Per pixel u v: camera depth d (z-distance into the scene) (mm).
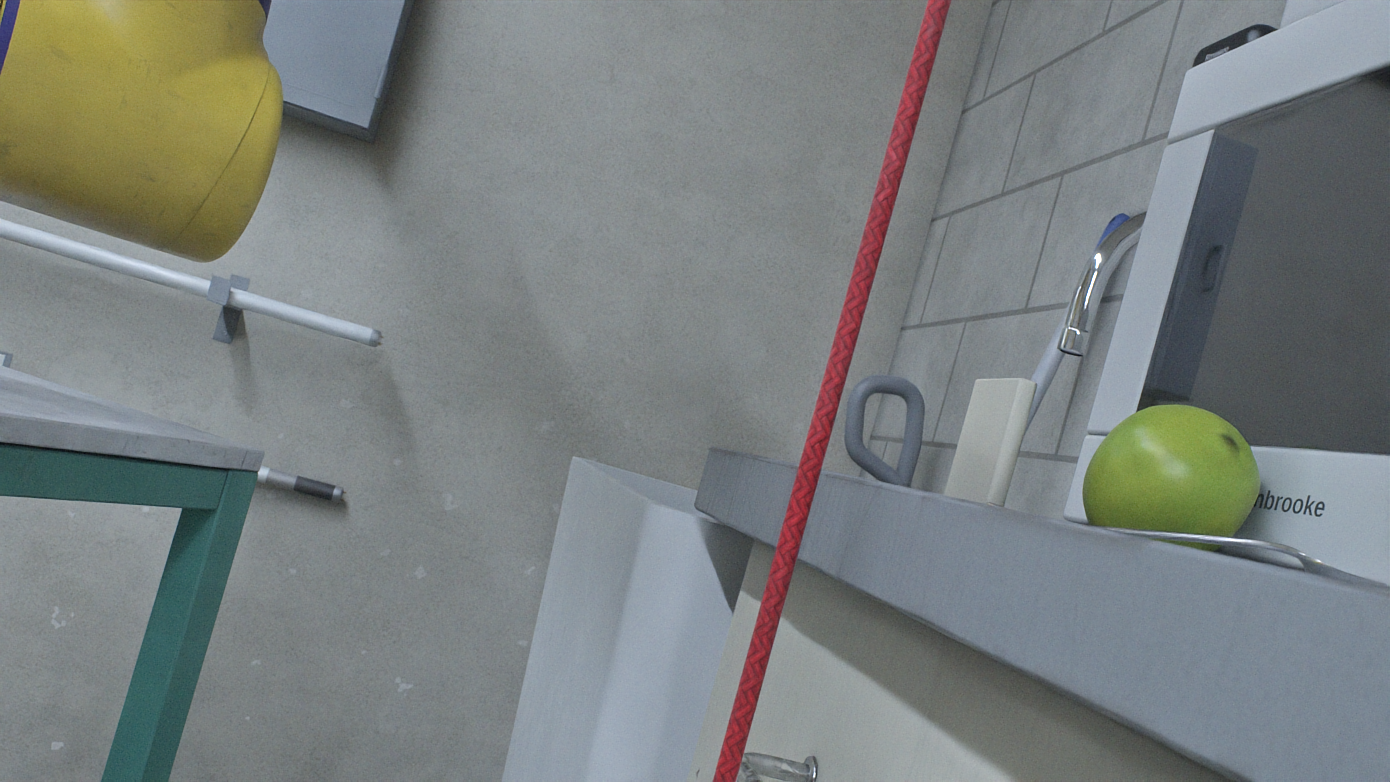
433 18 2037
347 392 2028
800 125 2171
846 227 2194
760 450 2175
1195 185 627
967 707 353
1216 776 244
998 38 2151
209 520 849
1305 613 195
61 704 1955
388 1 1925
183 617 847
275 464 2009
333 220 2015
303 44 1901
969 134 2156
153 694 847
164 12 801
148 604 1976
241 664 2008
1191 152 639
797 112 2169
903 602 352
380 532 2046
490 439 2078
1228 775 204
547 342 2092
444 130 2046
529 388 2089
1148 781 264
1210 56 1250
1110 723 283
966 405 1837
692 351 2144
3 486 678
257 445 2002
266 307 1884
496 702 2095
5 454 674
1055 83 1853
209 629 871
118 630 1969
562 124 2086
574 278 2098
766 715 528
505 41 2062
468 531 2076
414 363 2049
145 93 791
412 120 2035
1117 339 659
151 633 853
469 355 2067
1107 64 1697
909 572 354
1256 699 201
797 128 2170
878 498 395
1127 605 243
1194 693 216
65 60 761
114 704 1971
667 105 2121
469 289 2063
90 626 1960
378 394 2038
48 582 1945
